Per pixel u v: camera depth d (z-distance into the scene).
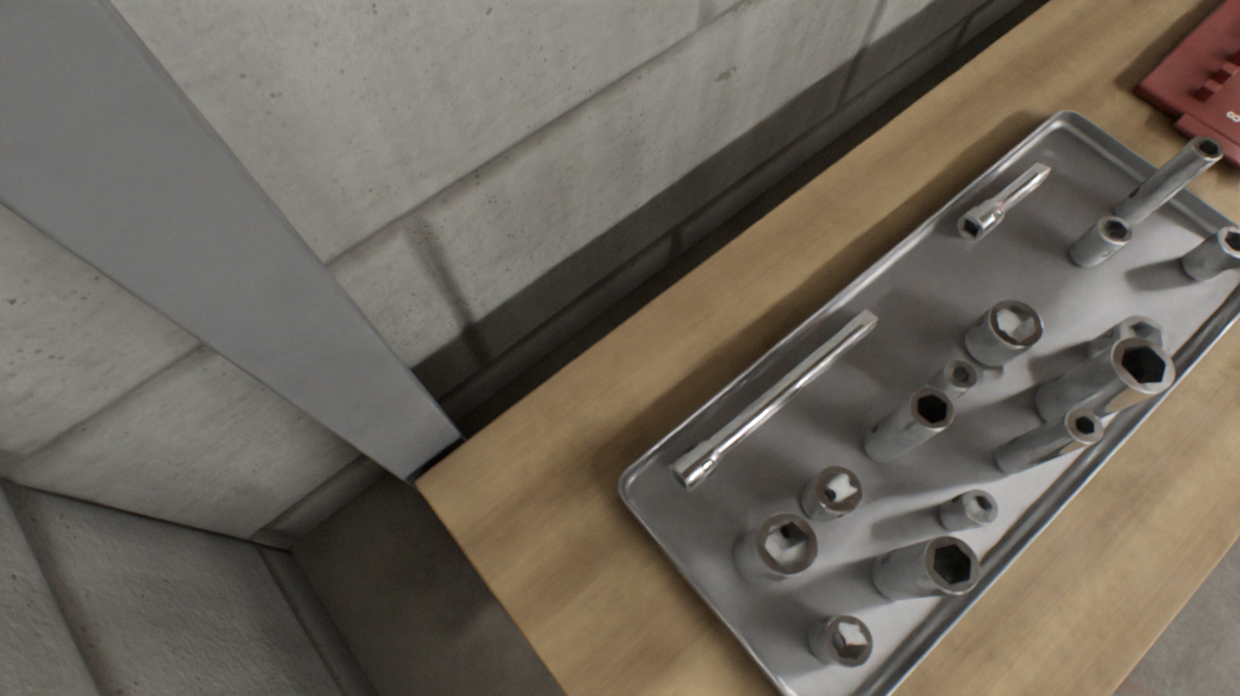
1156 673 0.482
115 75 0.124
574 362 0.383
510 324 0.492
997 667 0.317
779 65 0.474
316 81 0.242
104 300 0.250
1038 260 0.404
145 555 0.331
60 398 0.269
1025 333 0.361
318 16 0.225
